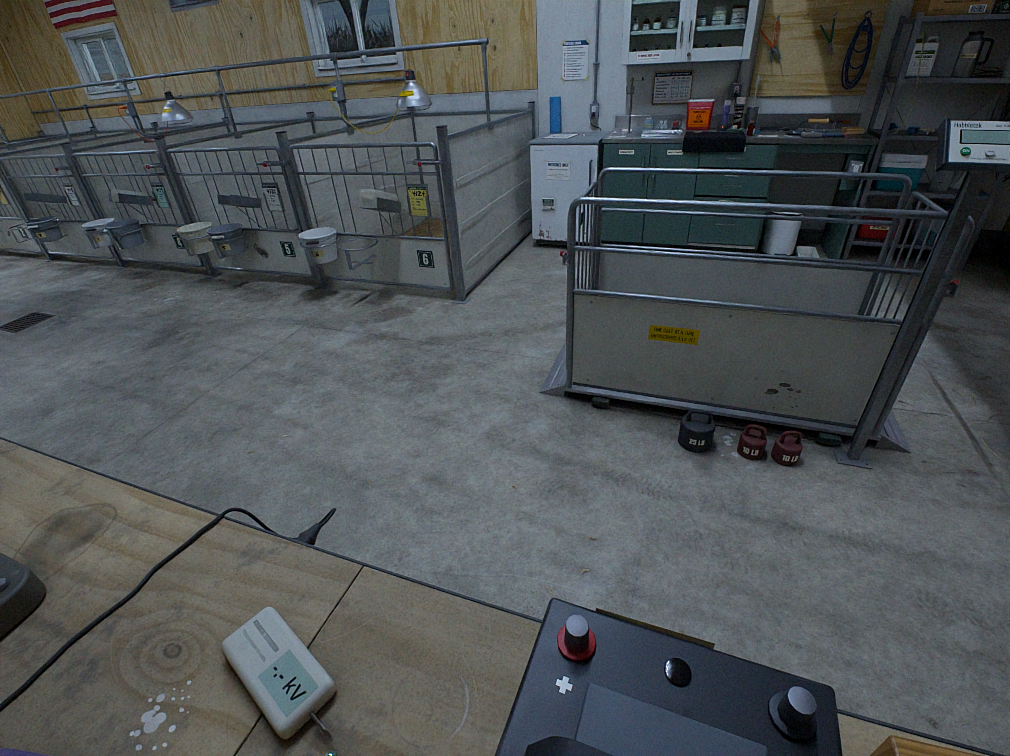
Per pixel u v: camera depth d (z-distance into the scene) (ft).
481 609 1.715
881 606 4.527
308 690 1.436
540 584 4.977
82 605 1.795
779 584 4.802
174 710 1.471
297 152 10.875
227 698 1.497
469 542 5.472
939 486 5.712
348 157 12.513
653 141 11.423
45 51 18.801
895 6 10.039
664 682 1.028
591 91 13.032
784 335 5.956
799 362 6.069
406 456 6.754
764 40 11.114
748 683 1.014
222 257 11.831
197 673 1.567
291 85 15.961
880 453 6.248
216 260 13.199
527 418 7.322
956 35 9.927
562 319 10.035
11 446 2.662
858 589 4.692
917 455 6.171
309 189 11.399
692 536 5.360
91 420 7.913
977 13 8.909
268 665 1.506
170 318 11.281
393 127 14.148
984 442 6.284
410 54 14.130
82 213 16.849
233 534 2.058
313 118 16.142
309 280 12.827
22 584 1.740
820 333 5.789
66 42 18.149
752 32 10.431
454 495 6.089
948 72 10.290
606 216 12.778
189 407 8.079
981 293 10.022
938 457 6.115
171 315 11.428
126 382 8.898
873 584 4.723
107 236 13.409
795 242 12.130
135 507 2.219
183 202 12.440
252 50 15.759
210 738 1.402
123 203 13.328
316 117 16.273
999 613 4.367
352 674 1.546
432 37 13.671
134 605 1.788
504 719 1.414
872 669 4.062
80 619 1.746
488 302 10.959
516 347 9.160
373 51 11.077
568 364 7.294
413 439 7.057
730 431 6.802
